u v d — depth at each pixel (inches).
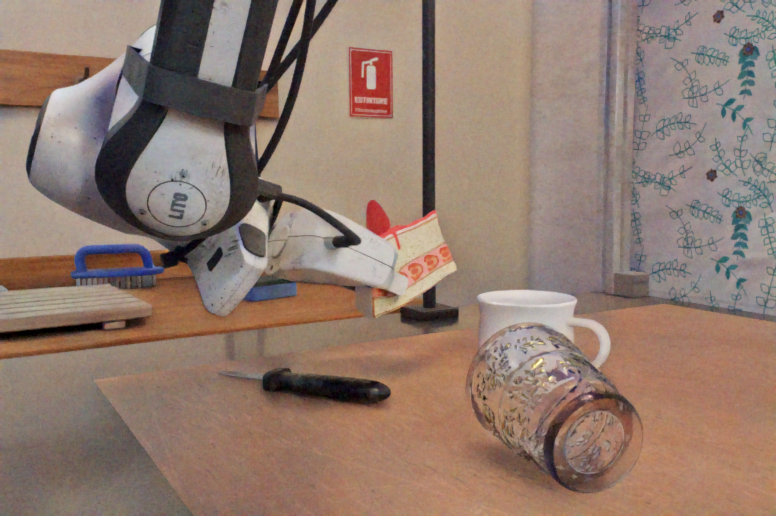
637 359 30.40
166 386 26.95
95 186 21.64
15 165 55.68
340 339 34.61
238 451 20.38
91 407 24.69
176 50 16.49
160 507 17.06
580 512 16.55
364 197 70.34
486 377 19.31
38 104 55.50
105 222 22.71
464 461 19.49
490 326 26.55
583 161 73.17
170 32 16.33
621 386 26.47
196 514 16.61
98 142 21.44
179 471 19.07
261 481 18.34
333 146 68.34
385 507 16.82
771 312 40.19
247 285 22.63
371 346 32.97
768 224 40.06
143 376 28.39
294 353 31.79
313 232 23.45
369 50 69.36
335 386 24.68
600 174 47.84
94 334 39.00
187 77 16.70
